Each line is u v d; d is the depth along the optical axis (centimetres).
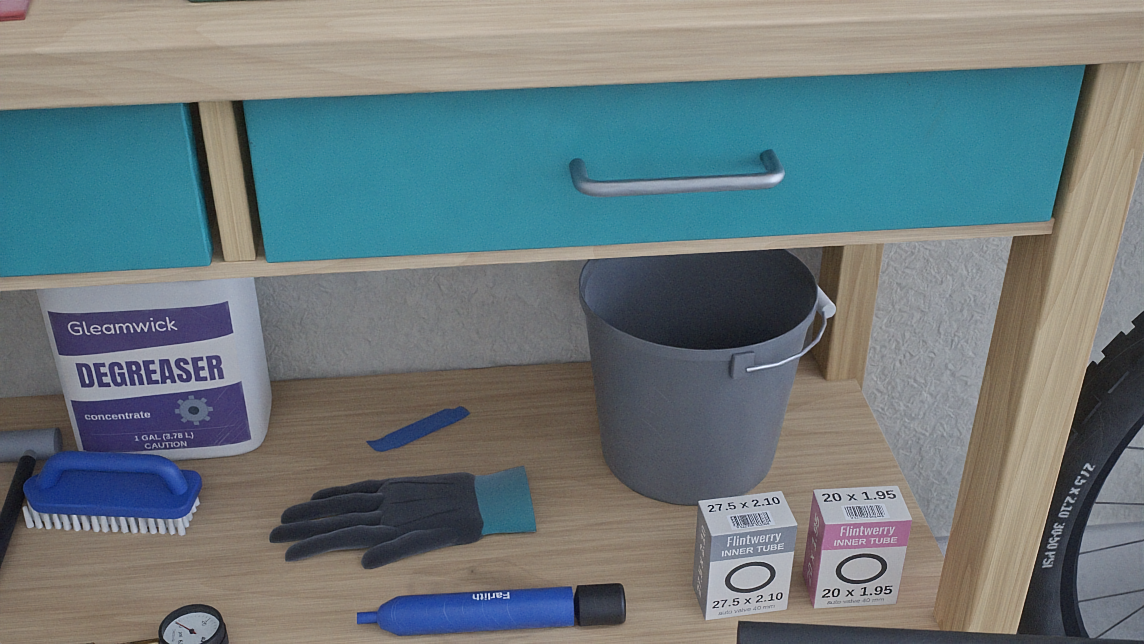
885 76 79.6
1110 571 164.6
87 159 76.9
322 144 78.0
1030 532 102.0
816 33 74.1
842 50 74.8
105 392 126.4
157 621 114.2
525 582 118.2
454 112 77.8
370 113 77.2
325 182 79.4
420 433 135.6
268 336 142.2
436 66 72.7
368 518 122.7
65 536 123.2
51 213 78.5
